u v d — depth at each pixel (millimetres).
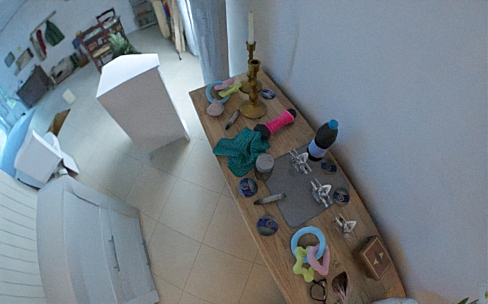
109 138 1597
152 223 1203
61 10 1456
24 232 552
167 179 1376
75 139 1625
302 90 571
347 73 360
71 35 2165
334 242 411
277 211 461
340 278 361
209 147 1510
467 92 100
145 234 1159
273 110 626
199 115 621
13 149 1662
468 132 119
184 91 1864
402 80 229
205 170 1410
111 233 807
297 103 636
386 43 221
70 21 1868
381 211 403
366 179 436
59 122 1813
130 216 1102
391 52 222
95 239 647
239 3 634
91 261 542
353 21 261
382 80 275
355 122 406
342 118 448
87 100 1977
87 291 409
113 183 1354
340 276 363
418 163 253
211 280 1019
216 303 937
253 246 1134
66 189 553
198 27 853
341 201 453
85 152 1524
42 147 840
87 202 695
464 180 139
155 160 1460
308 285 361
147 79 877
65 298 299
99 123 1716
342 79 385
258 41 676
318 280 365
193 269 1054
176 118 1258
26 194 726
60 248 408
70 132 1691
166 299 929
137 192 1320
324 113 516
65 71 2616
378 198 405
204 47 894
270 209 464
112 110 893
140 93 925
